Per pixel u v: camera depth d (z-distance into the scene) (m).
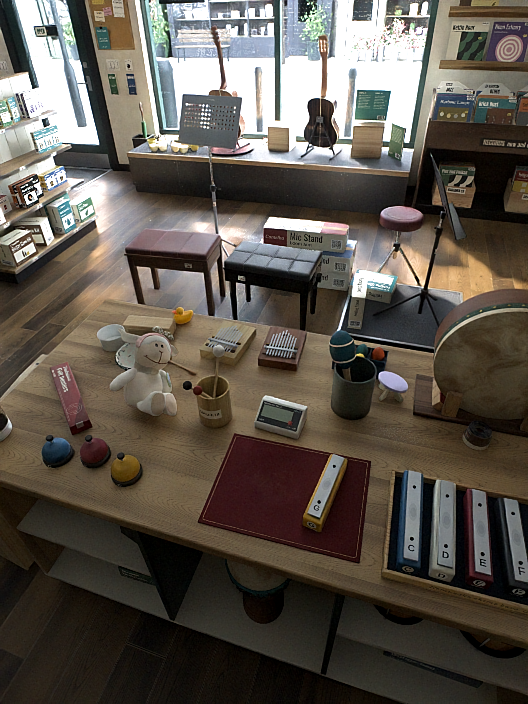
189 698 1.460
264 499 1.090
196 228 4.329
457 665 1.118
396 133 4.302
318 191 4.480
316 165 4.316
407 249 3.874
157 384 1.307
